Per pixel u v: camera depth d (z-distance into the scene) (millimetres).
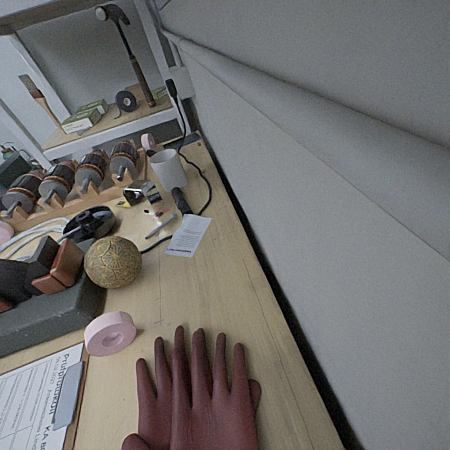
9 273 430
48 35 1164
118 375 363
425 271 87
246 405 284
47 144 1029
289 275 326
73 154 1507
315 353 336
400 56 69
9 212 705
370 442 230
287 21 118
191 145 914
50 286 413
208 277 453
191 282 454
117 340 382
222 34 236
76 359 393
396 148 57
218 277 448
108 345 374
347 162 67
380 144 60
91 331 349
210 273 459
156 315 421
